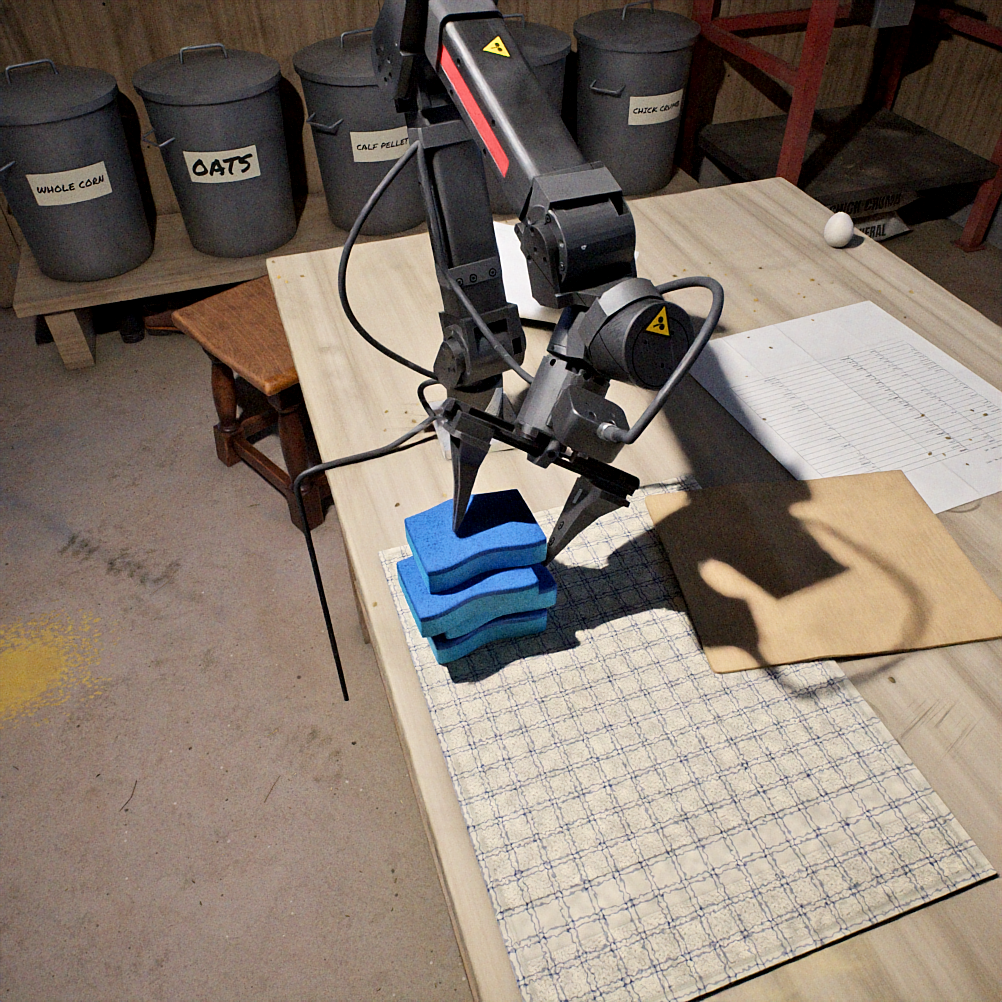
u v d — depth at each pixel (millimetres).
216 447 2183
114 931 1356
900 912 561
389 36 694
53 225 2284
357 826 1482
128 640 1781
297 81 2618
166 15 2397
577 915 561
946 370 1024
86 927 1361
